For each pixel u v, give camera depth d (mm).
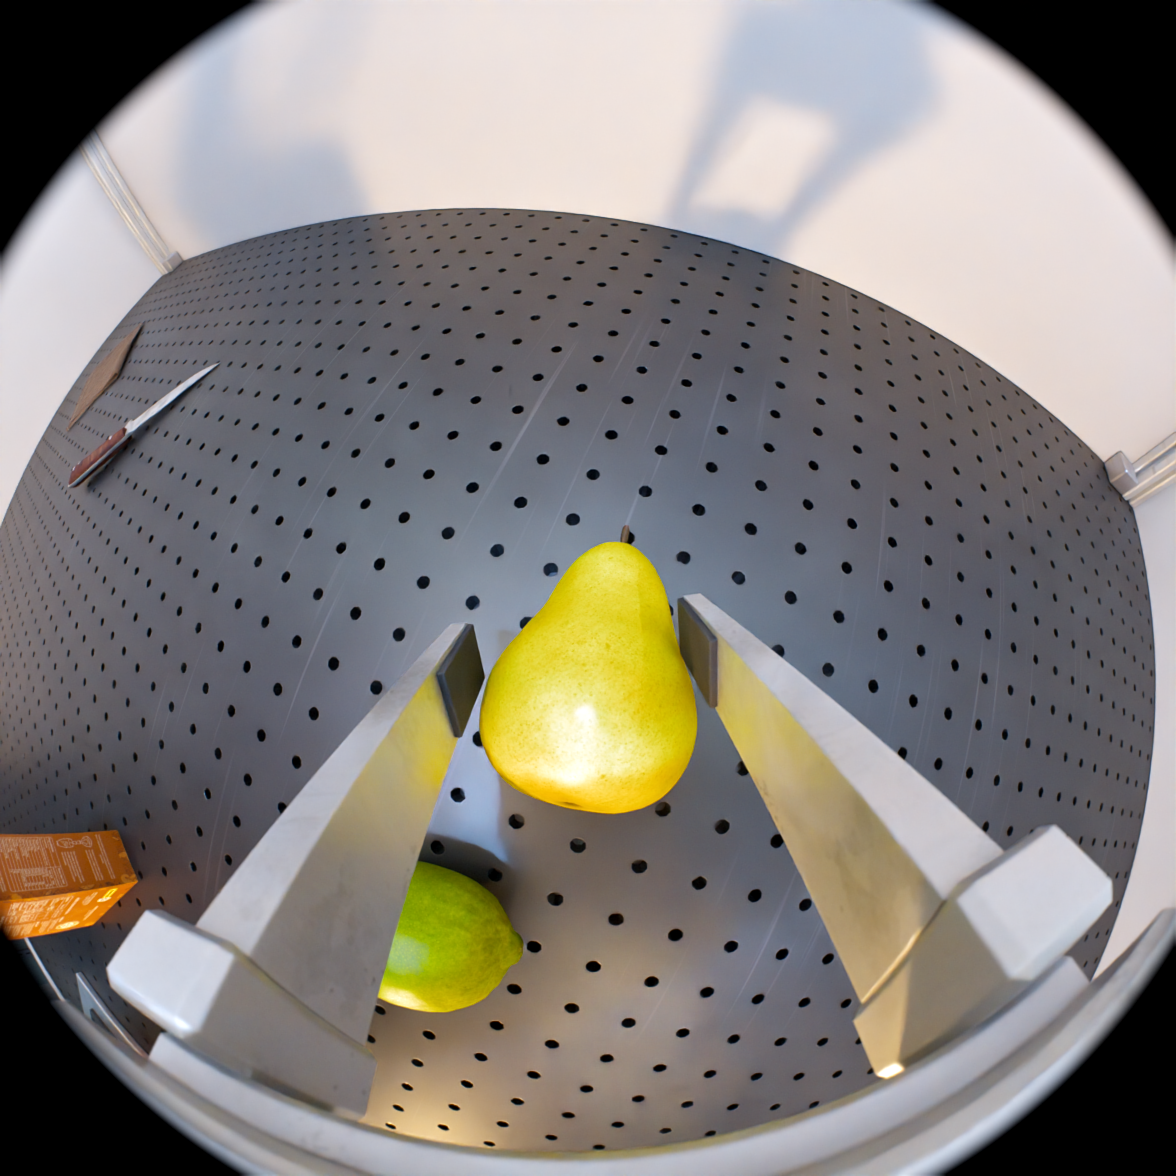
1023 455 206
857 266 231
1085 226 78
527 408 207
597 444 199
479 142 221
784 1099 96
